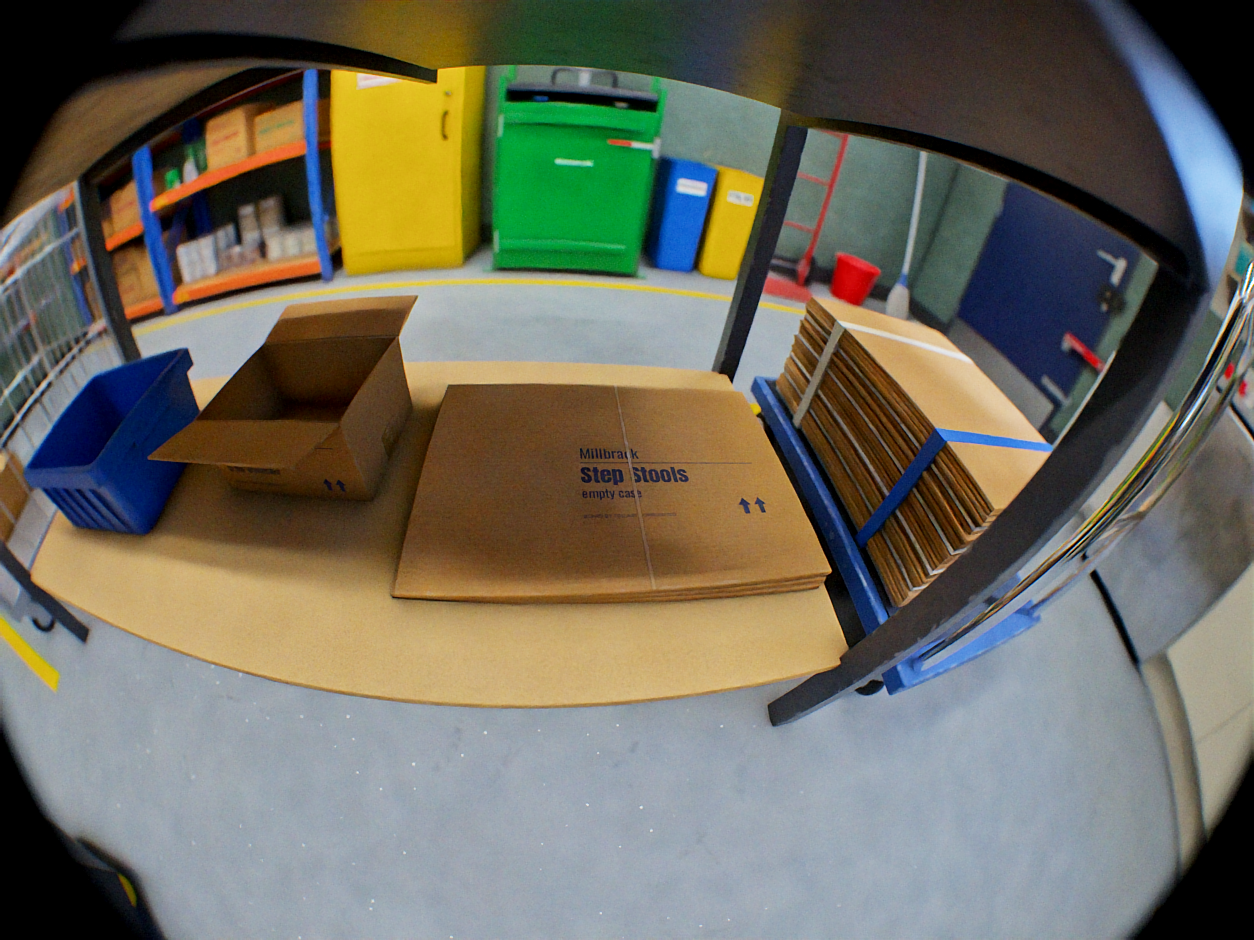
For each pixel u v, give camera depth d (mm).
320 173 1429
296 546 413
